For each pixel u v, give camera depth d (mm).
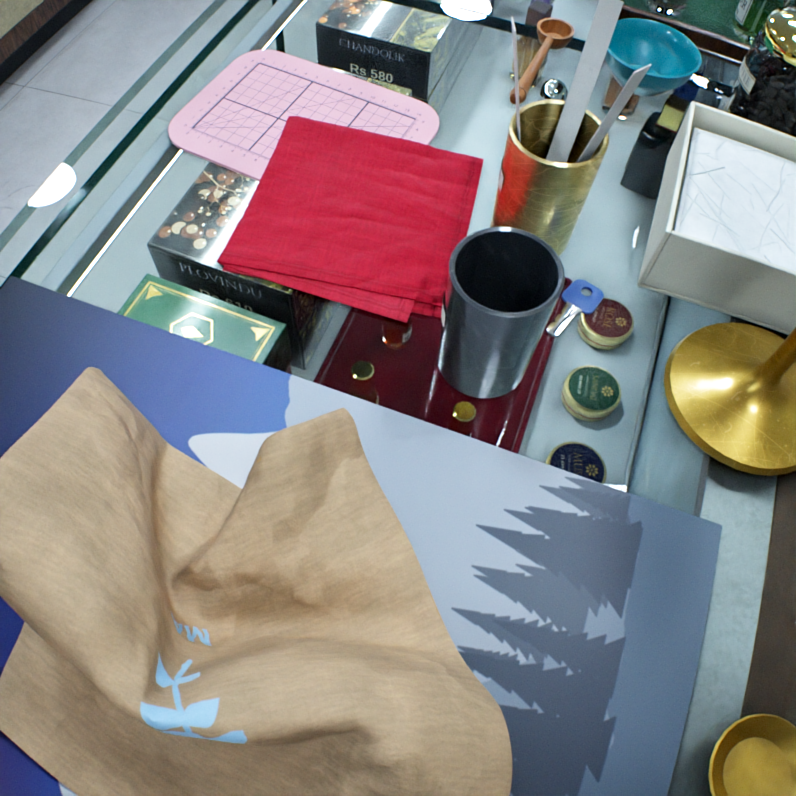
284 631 327
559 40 555
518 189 404
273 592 322
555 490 373
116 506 286
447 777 261
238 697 251
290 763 285
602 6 357
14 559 240
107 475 294
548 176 385
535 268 363
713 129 474
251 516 317
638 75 324
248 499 319
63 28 2011
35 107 1814
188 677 268
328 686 262
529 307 385
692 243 402
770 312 422
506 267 375
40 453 275
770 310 420
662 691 322
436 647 327
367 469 357
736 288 417
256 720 247
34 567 242
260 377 402
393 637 330
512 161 396
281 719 249
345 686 263
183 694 252
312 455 330
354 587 331
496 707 291
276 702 252
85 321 417
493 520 363
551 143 422
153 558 295
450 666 309
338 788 271
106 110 1806
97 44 1962
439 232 458
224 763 292
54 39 1981
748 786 296
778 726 304
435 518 362
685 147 440
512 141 388
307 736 258
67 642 239
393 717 260
